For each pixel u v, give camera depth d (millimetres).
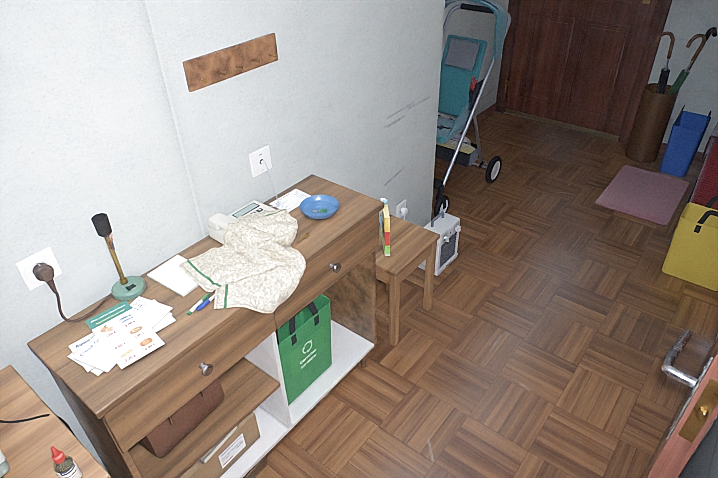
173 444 1447
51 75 1095
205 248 1515
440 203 2930
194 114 1412
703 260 2425
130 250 1404
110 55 1178
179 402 1273
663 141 3568
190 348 1220
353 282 1967
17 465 1019
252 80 1528
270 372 1646
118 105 1235
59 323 1313
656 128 3339
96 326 1260
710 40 3124
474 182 3341
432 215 3049
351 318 2095
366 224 1673
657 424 1903
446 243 2564
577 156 3588
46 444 1056
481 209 3087
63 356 1194
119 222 1348
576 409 1966
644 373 2091
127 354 1186
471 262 2691
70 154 1186
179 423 1439
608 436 1870
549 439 1869
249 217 1514
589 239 2822
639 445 1838
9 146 1079
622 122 3679
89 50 1138
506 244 2806
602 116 3747
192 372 1273
